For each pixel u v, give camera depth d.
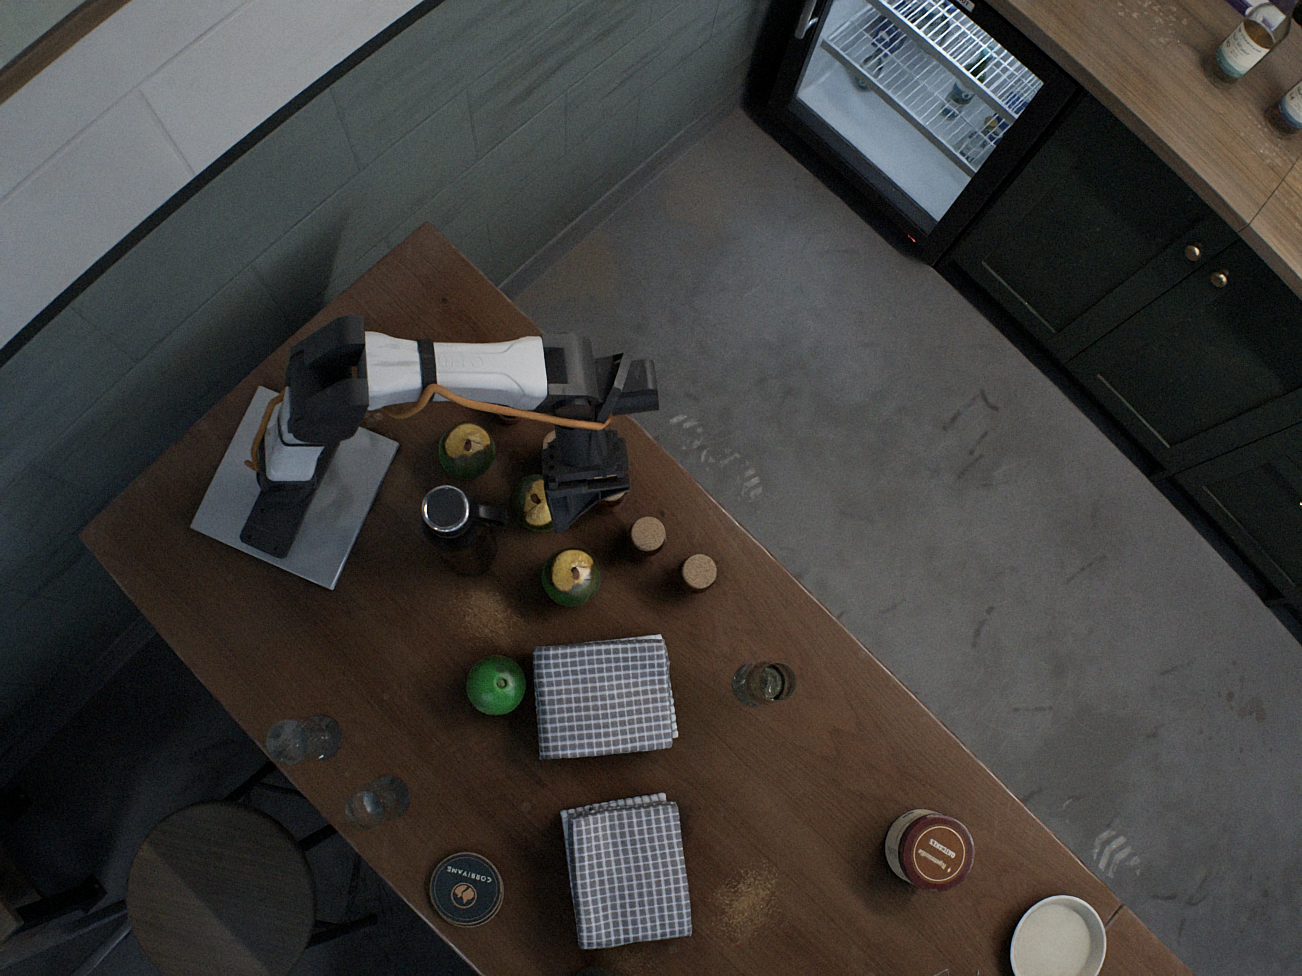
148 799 2.062
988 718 2.268
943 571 2.331
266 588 1.259
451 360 0.918
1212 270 1.745
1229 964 2.192
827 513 2.334
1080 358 2.267
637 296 2.403
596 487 1.110
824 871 1.248
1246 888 2.235
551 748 1.188
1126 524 2.399
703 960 1.212
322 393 0.887
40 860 2.008
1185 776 2.280
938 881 1.183
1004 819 1.281
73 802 2.043
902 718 1.298
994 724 2.266
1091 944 1.249
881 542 2.331
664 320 2.397
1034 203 2.001
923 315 2.463
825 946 1.228
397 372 0.892
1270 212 1.563
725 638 1.299
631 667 1.215
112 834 2.038
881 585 2.310
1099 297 2.070
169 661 2.129
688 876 1.232
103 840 2.033
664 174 2.479
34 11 0.765
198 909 1.412
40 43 0.790
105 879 2.016
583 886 1.148
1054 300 2.199
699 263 2.436
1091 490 2.409
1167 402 2.142
